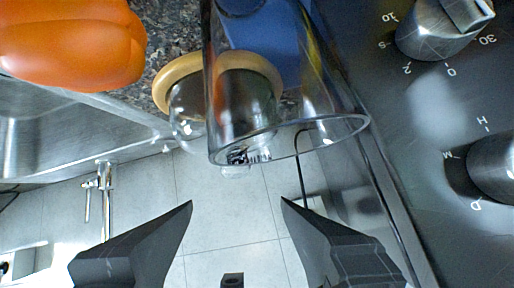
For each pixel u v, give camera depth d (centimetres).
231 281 8.6
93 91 15.8
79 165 51.6
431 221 10.6
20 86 43.2
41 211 63.8
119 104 28.6
